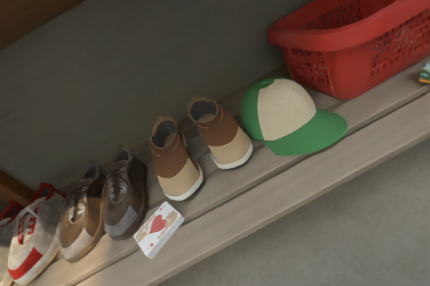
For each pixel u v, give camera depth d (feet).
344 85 1.356
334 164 1.117
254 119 1.413
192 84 2.299
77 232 1.388
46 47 1.784
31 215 1.617
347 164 1.085
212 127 1.522
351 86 1.346
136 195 1.452
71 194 1.565
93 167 1.875
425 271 1.155
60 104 2.044
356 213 1.532
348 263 1.336
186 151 1.471
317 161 1.178
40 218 1.591
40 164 2.303
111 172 1.545
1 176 2.178
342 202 1.631
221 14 2.015
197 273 1.698
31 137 2.131
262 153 1.415
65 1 1.352
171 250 1.148
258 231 1.744
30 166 2.285
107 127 2.291
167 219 1.262
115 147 2.441
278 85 1.357
